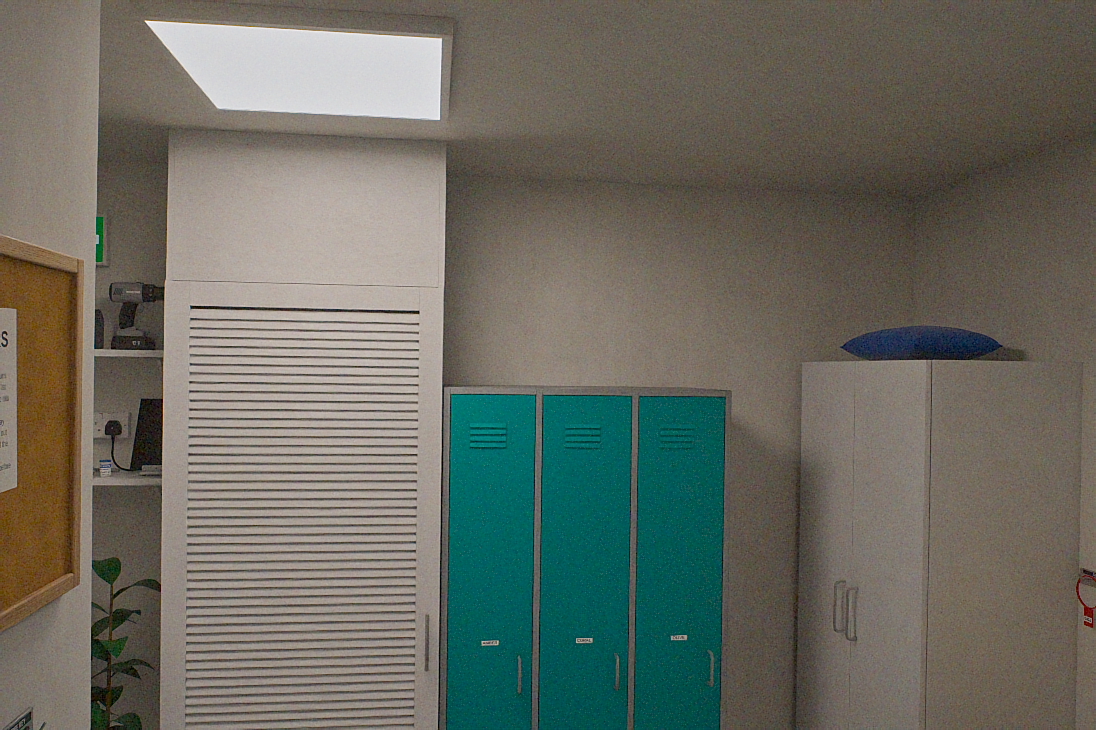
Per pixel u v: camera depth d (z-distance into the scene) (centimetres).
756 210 317.9
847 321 322.8
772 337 318.9
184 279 247.2
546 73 196.9
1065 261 247.4
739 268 317.1
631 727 265.2
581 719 263.1
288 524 249.7
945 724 235.0
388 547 253.6
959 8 157.9
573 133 246.7
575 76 198.6
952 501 235.0
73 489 115.4
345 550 251.9
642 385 312.4
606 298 310.5
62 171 115.0
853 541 272.7
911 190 315.4
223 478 247.2
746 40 175.3
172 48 175.0
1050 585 239.1
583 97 213.9
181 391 245.3
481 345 304.6
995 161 270.4
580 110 224.7
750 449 317.9
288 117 234.5
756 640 318.5
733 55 183.8
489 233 304.8
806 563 306.8
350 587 252.8
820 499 296.5
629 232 311.6
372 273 254.3
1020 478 237.8
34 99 106.5
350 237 253.4
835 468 285.8
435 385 254.9
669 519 266.6
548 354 307.8
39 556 106.8
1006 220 273.6
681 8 160.3
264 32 166.1
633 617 265.2
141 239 289.2
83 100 121.4
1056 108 215.7
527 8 161.4
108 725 261.0
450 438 257.7
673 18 165.0
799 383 320.4
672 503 266.7
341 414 251.8
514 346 306.1
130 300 277.0
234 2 160.2
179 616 245.4
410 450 254.4
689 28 169.7
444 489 257.3
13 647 103.1
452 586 257.7
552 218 307.8
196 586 246.3
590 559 263.3
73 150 118.4
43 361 107.2
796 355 320.2
